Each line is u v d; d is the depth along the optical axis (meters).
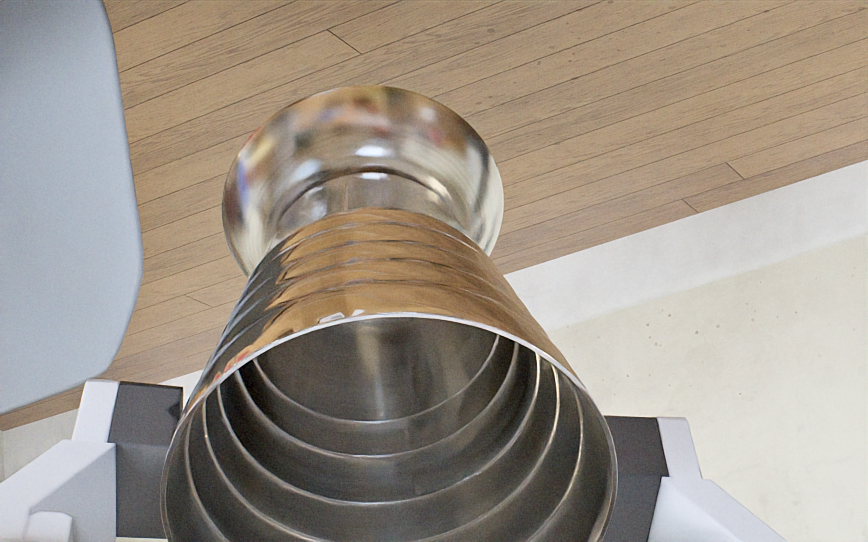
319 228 0.252
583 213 2.863
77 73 1.042
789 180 2.870
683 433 0.261
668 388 2.871
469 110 2.462
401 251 0.239
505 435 0.266
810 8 2.343
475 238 0.293
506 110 2.480
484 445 0.269
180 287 2.887
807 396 2.764
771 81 2.526
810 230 2.843
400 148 0.281
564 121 2.541
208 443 0.245
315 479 0.266
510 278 3.051
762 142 2.716
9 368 1.048
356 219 0.253
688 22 2.327
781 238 2.860
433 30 2.240
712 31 2.360
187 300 2.944
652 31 2.334
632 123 2.582
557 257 3.022
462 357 0.281
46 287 1.039
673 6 2.281
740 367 2.830
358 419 0.278
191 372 3.275
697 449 2.812
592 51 2.359
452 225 0.262
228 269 2.848
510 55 2.334
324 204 0.264
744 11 2.322
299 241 0.250
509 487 0.261
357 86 0.285
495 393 0.271
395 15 2.190
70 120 1.041
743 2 2.300
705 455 2.803
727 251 2.893
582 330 2.975
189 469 0.236
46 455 0.230
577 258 3.008
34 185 1.051
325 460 0.270
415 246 0.242
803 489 2.714
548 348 0.227
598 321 2.968
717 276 2.892
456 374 0.280
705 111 2.583
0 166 1.066
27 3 1.068
